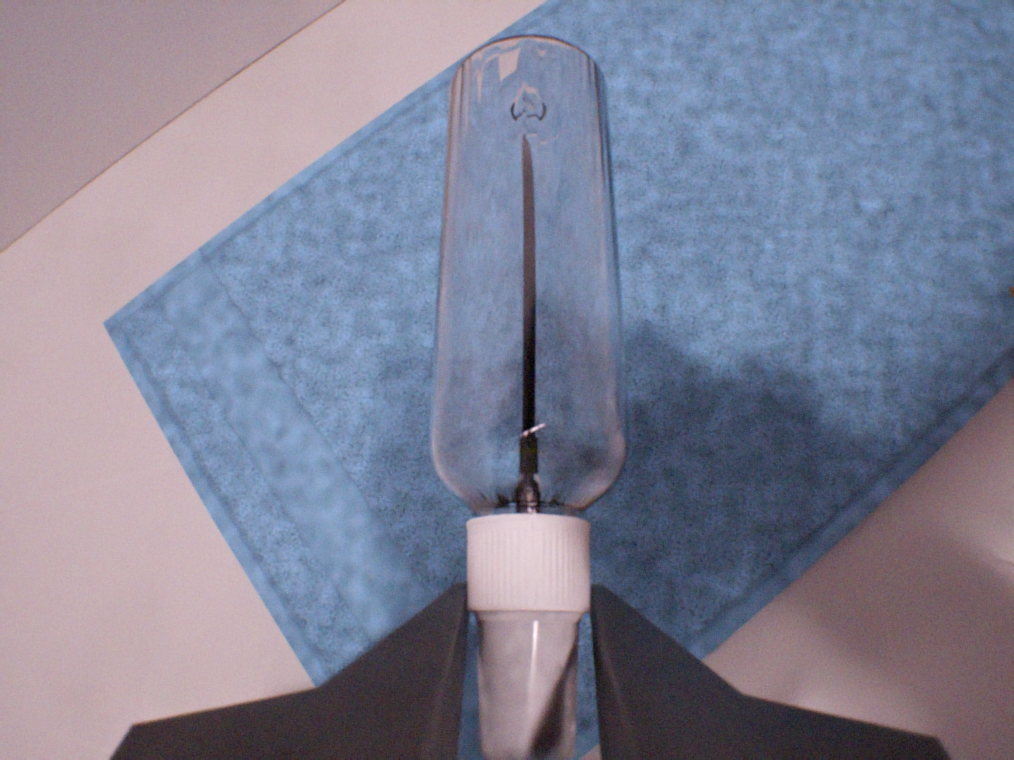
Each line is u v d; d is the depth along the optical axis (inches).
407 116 14.49
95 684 12.16
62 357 14.15
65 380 13.99
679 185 13.28
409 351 13.02
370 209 13.97
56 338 14.30
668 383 12.26
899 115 13.14
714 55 14.01
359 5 15.75
